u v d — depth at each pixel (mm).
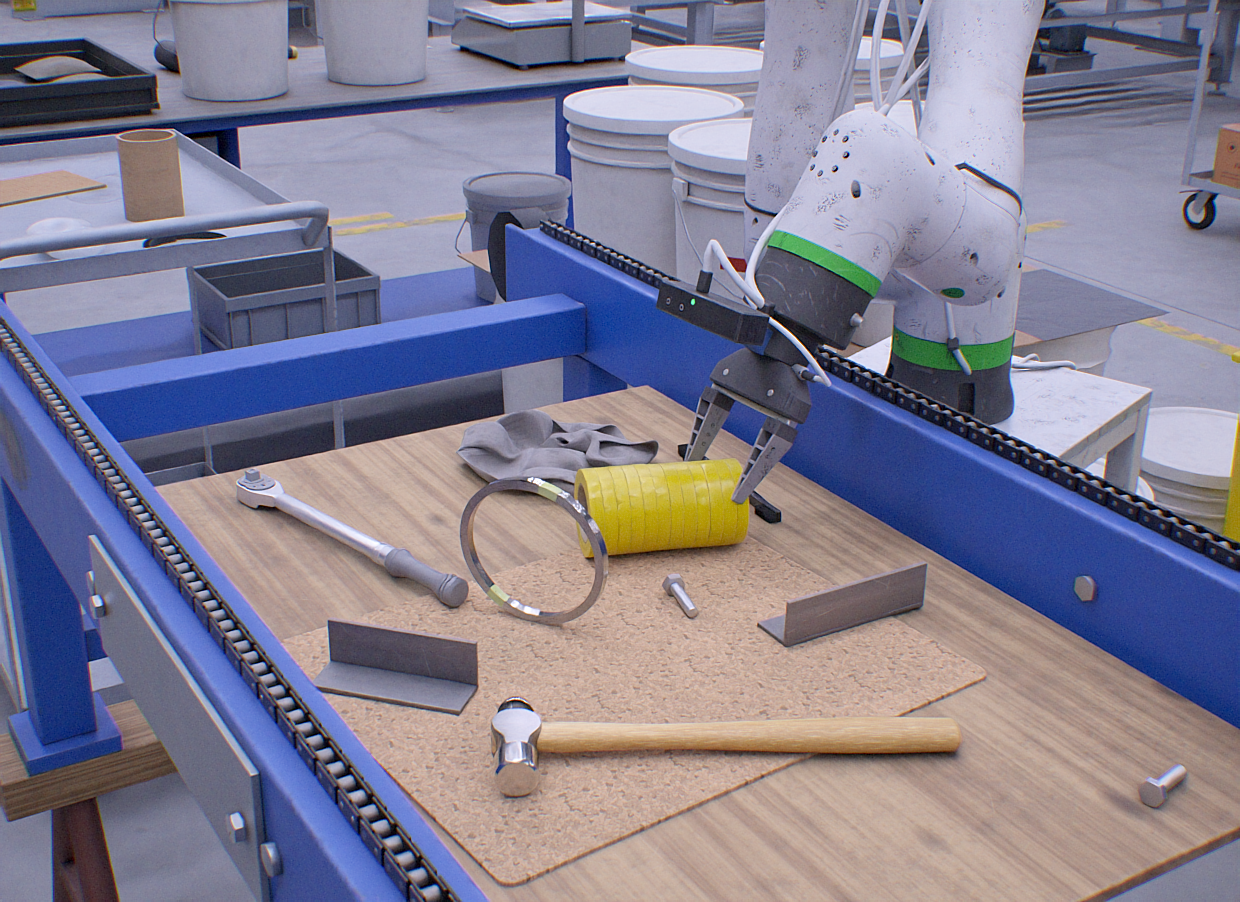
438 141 6501
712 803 1063
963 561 1394
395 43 3283
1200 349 4260
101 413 1620
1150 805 1064
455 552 1397
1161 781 1070
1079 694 1193
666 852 1014
